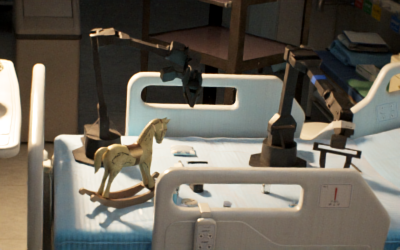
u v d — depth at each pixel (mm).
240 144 3406
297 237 2621
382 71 3555
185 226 2551
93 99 5880
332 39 6806
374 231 2653
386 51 5389
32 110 2728
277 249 2621
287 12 6682
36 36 4817
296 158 3270
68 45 4883
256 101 3500
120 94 6027
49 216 2858
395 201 2983
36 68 3202
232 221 2569
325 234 2632
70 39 4870
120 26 7949
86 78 6329
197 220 2537
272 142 3166
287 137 3183
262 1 4437
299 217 2600
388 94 3581
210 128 3508
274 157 3153
